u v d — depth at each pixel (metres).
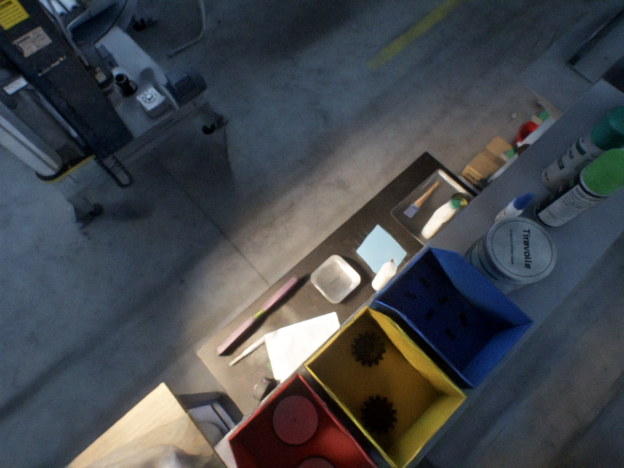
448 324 0.753
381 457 0.681
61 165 2.199
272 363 1.437
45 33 1.610
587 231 0.820
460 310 0.762
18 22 1.519
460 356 0.733
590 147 0.718
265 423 0.696
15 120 1.858
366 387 0.715
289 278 1.548
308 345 1.458
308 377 0.725
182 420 1.359
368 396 0.710
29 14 1.526
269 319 1.495
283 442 0.679
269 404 0.706
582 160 0.746
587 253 0.804
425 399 0.708
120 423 1.357
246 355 1.450
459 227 0.825
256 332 1.478
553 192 0.778
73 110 1.942
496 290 0.653
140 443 1.336
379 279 1.411
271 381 1.420
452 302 0.767
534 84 1.262
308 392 0.713
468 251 0.774
